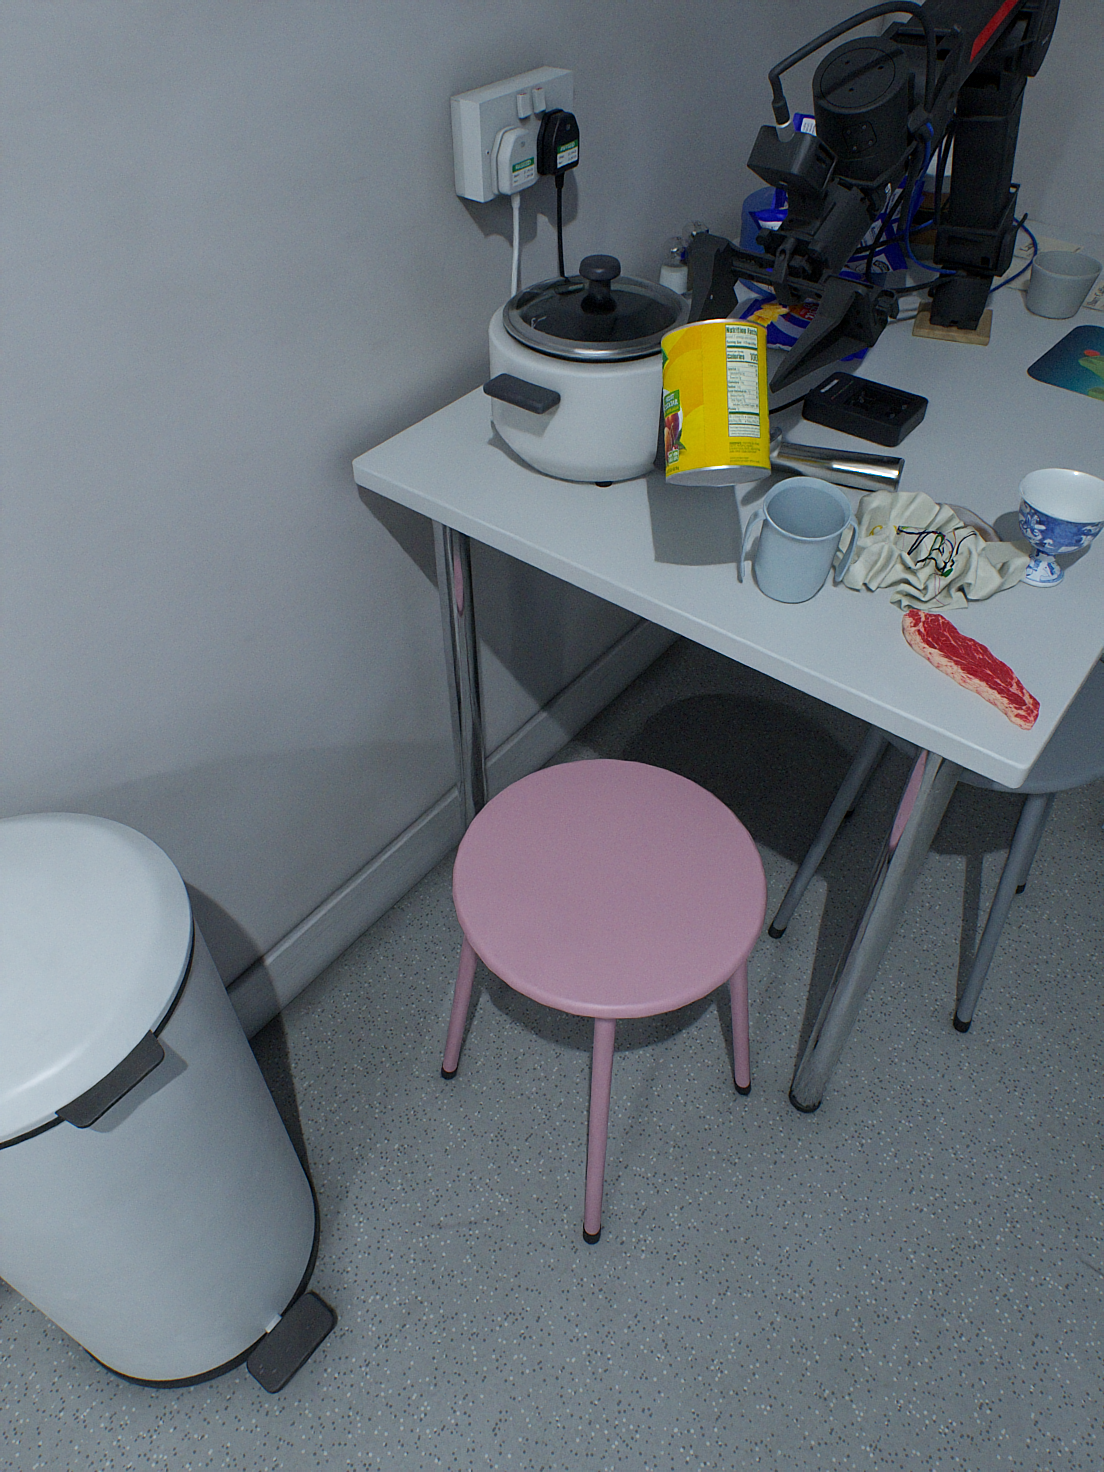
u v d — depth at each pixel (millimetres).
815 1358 1124
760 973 1464
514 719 1626
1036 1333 1139
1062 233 1470
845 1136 1297
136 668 972
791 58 630
